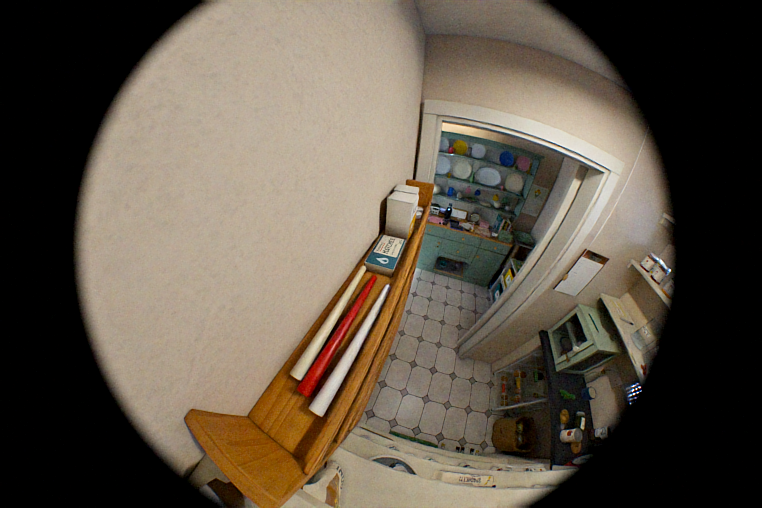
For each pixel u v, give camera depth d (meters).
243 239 0.117
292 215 0.165
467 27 0.264
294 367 0.182
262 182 0.120
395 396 1.258
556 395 0.514
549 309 0.794
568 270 0.617
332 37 0.106
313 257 0.220
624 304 0.423
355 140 0.230
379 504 0.134
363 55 0.162
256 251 0.133
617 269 0.434
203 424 0.061
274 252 0.154
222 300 0.106
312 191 0.183
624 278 0.418
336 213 0.245
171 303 0.066
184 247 0.073
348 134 0.209
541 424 0.627
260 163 0.112
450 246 2.233
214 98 0.058
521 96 0.368
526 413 0.843
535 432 0.624
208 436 0.054
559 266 0.611
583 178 0.453
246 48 0.055
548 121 0.367
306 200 0.178
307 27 0.079
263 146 0.108
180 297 0.072
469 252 2.154
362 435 0.557
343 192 0.246
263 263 0.143
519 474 0.205
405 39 0.246
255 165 0.108
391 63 0.237
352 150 0.232
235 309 0.119
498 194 1.761
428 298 2.218
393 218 0.421
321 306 0.272
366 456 0.360
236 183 0.098
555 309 0.770
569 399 0.459
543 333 0.877
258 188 0.118
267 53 0.069
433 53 0.400
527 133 0.419
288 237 0.168
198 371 0.081
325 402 0.151
